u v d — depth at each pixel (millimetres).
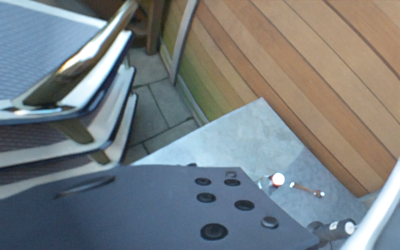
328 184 683
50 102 338
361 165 740
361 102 658
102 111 529
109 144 496
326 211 586
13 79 366
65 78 310
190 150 414
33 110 341
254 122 642
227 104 969
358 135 703
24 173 535
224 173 81
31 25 438
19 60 388
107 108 541
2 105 339
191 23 919
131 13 434
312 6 619
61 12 485
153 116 937
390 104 618
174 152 374
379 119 650
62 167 557
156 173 55
